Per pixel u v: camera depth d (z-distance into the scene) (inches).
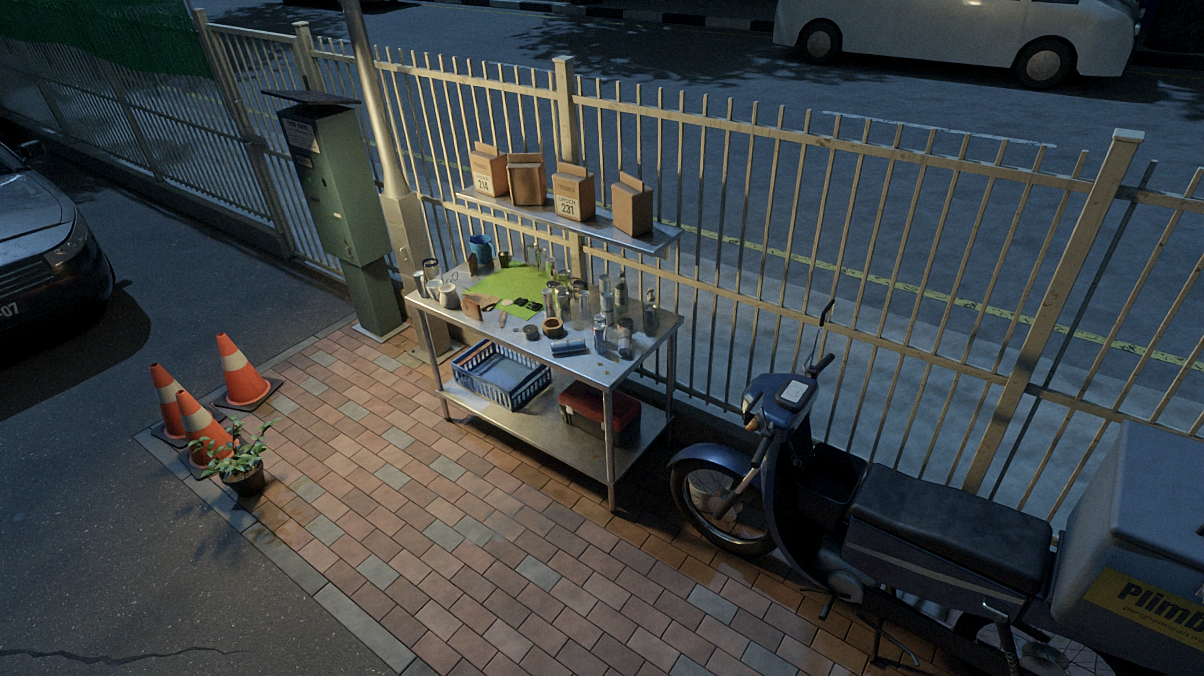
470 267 133.13
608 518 125.35
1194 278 73.56
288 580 117.03
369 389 160.23
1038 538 80.65
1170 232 72.73
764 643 104.03
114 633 110.03
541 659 103.40
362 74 128.39
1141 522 63.20
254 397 157.49
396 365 167.64
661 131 106.05
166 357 174.72
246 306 194.34
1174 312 76.37
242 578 117.77
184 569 119.84
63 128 294.02
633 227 108.73
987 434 97.79
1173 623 64.61
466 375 140.76
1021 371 89.85
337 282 203.79
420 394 157.87
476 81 124.77
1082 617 70.58
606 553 119.25
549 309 119.90
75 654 107.27
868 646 102.91
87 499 134.73
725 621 107.33
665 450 139.33
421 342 169.11
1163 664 67.62
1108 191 73.50
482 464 138.17
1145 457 69.86
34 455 146.04
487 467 137.41
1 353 179.49
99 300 180.98
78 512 131.99
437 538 123.15
